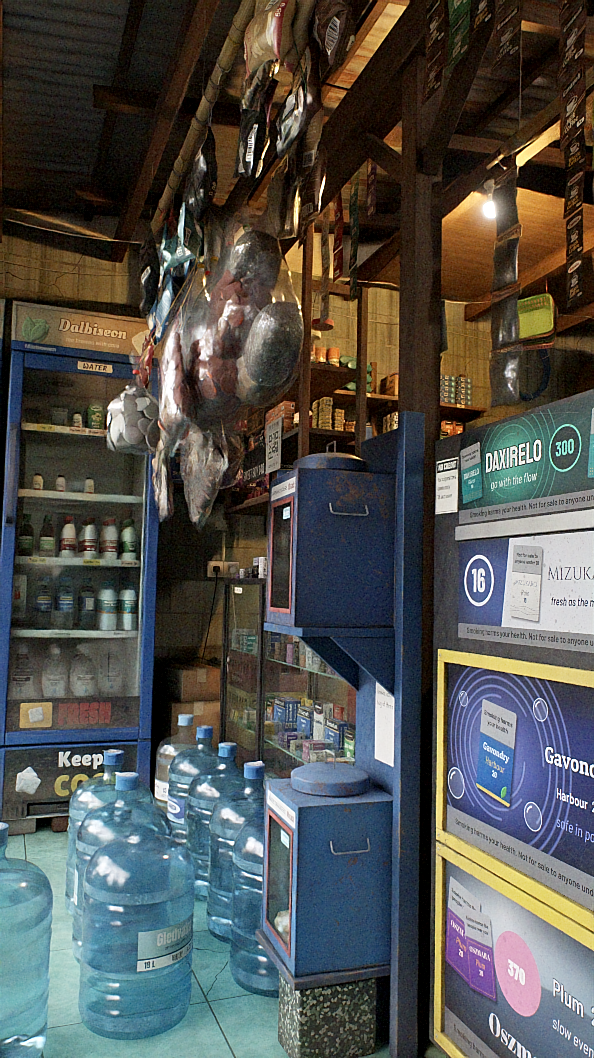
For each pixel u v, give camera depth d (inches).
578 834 51.65
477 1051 60.96
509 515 60.44
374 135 92.35
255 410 137.91
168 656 161.30
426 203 78.00
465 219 148.43
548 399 199.74
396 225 169.94
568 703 53.17
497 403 77.11
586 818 51.03
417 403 76.20
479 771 62.52
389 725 73.89
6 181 146.84
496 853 59.90
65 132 132.01
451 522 68.32
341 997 67.57
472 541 65.10
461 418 188.54
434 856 68.28
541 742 55.60
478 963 61.39
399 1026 67.63
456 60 67.79
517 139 77.71
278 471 125.93
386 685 70.82
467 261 167.09
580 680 51.55
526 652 57.72
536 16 106.94
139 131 133.51
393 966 68.58
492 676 61.50
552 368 200.80
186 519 164.36
